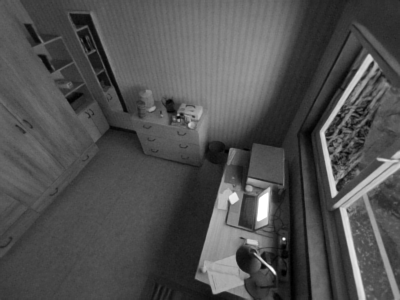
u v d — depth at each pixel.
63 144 2.257
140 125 2.301
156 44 1.908
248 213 1.402
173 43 1.845
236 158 1.797
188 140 2.223
